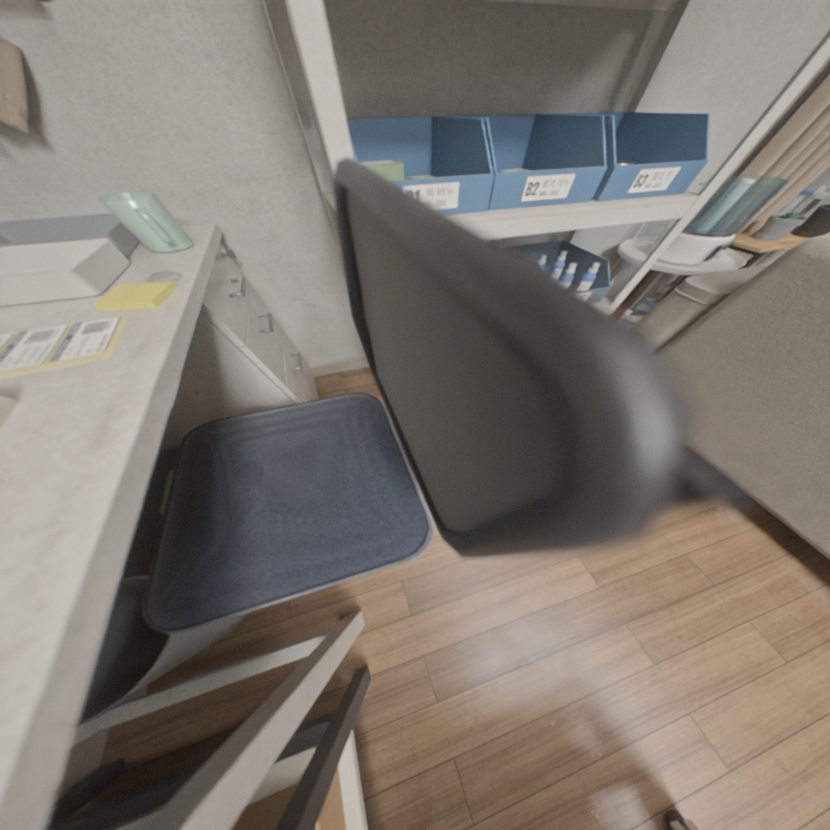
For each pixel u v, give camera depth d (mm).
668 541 762
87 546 164
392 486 448
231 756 235
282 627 644
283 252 731
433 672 591
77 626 144
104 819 381
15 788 109
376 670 594
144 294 365
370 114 543
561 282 56
